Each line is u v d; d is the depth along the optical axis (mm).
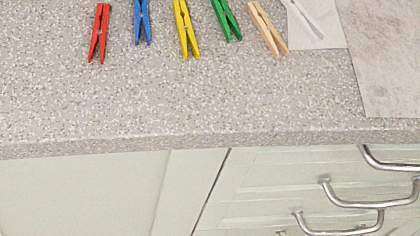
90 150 639
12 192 870
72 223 1022
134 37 646
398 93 634
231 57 641
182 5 648
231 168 817
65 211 963
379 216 1015
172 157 772
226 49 644
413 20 665
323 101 629
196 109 623
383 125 624
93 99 624
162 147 643
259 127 619
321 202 977
